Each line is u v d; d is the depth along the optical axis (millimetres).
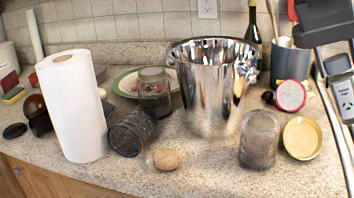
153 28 1001
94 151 560
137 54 1065
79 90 493
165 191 477
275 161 511
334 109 646
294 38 331
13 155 639
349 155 476
